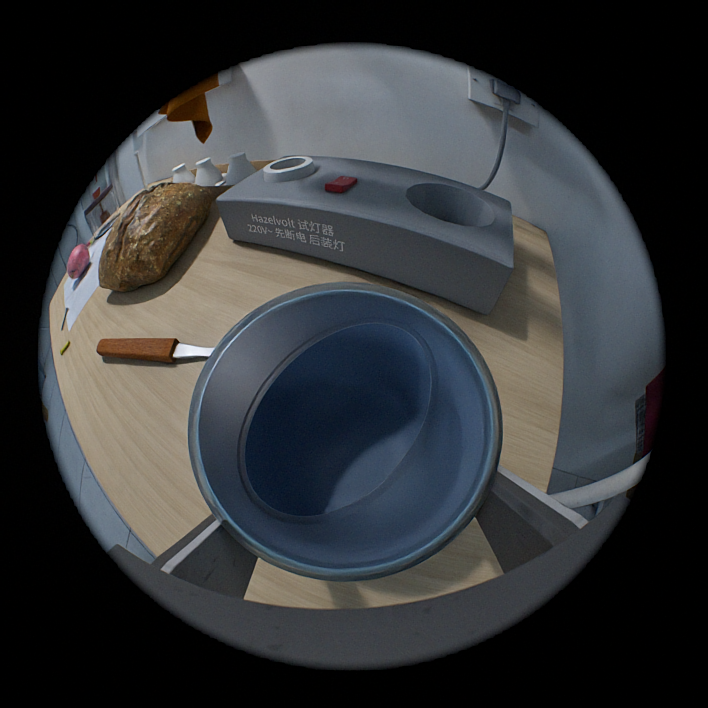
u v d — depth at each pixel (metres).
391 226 0.165
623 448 0.490
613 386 0.384
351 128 0.279
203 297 0.212
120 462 0.136
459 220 0.224
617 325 0.289
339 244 0.198
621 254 0.197
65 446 0.833
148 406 0.161
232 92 0.229
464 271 0.166
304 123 0.289
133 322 0.204
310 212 0.181
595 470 0.702
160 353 0.171
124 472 0.133
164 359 0.173
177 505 0.127
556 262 0.301
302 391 0.148
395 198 0.180
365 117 0.256
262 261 0.231
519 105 0.118
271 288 0.212
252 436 0.115
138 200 0.188
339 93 0.226
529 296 0.207
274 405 0.133
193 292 0.216
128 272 0.191
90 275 0.272
